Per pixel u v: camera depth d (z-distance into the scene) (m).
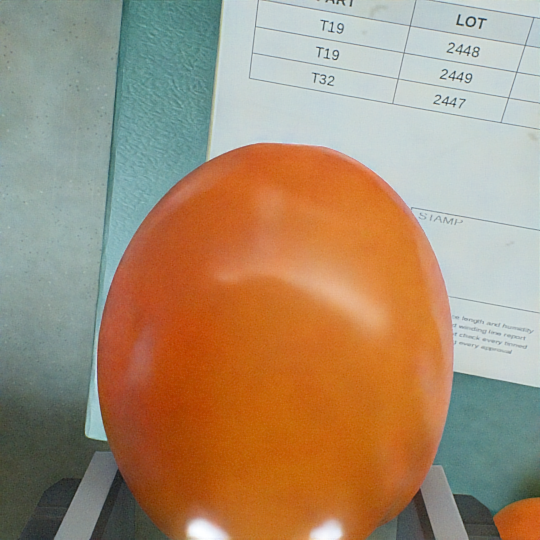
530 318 0.414
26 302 1.509
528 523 0.444
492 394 0.446
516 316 0.414
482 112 0.359
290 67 0.358
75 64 1.250
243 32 0.352
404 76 0.354
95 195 1.370
